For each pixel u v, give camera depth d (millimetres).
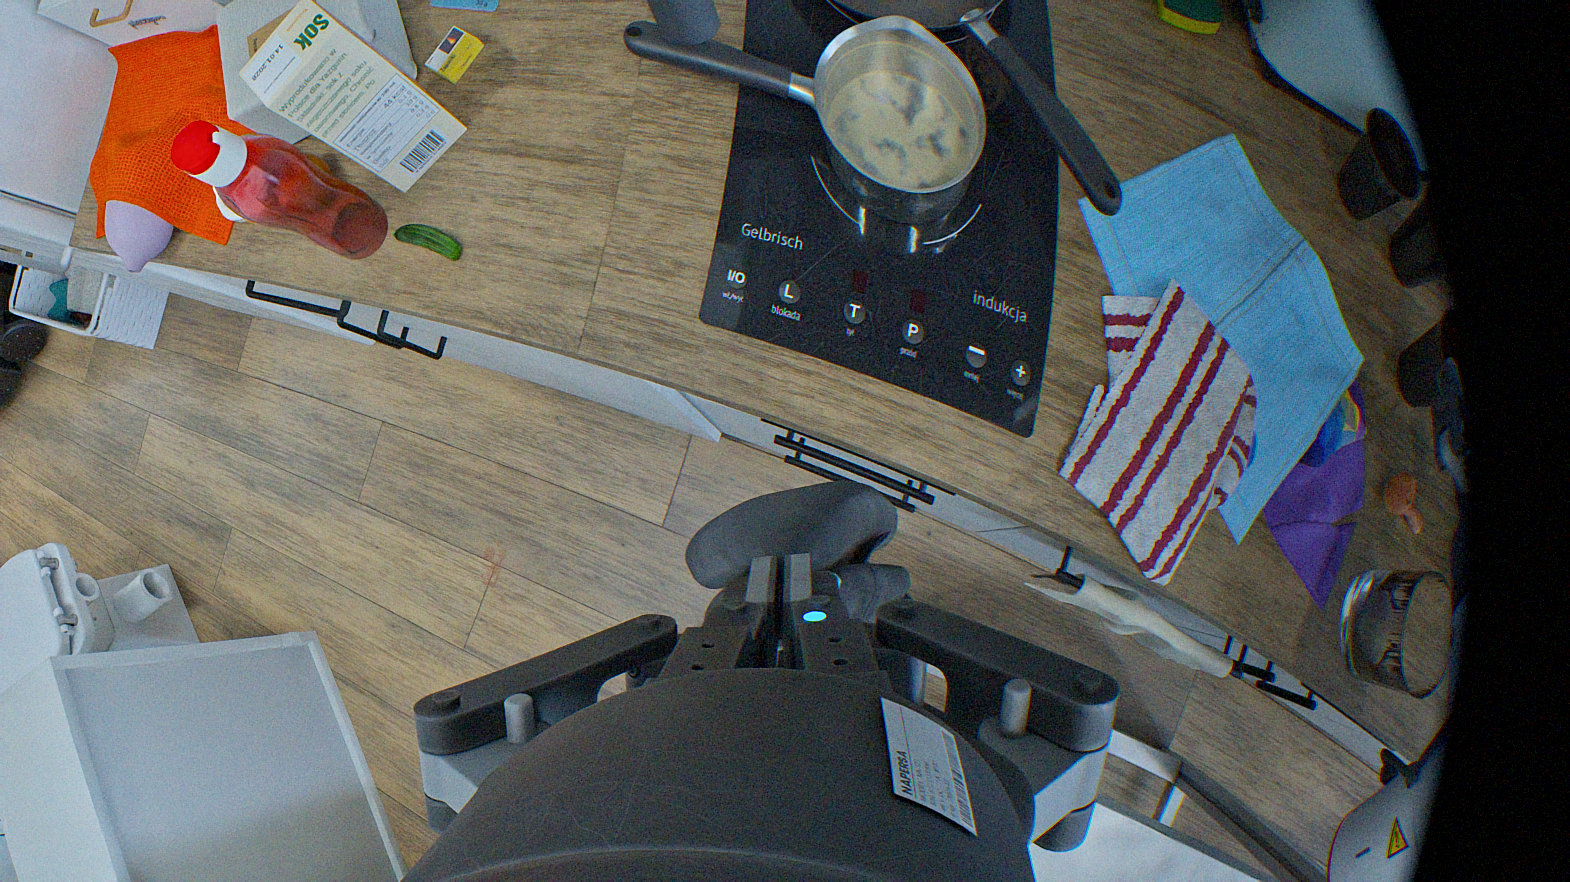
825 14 391
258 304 1471
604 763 53
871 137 379
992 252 317
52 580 1903
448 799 123
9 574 1975
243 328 2116
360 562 1798
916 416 377
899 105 356
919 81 338
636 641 130
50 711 1347
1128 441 226
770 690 52
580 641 139
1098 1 184
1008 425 316
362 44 541
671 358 524
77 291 2473
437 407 1669
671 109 512
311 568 1903
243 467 2088
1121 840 195
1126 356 229
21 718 1419
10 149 1042
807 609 116
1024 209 290
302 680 1780
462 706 126
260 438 2049
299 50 548
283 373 2003
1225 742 330
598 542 1384
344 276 764
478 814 61
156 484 2342
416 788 1638
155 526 2335
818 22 398
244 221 845
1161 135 171
